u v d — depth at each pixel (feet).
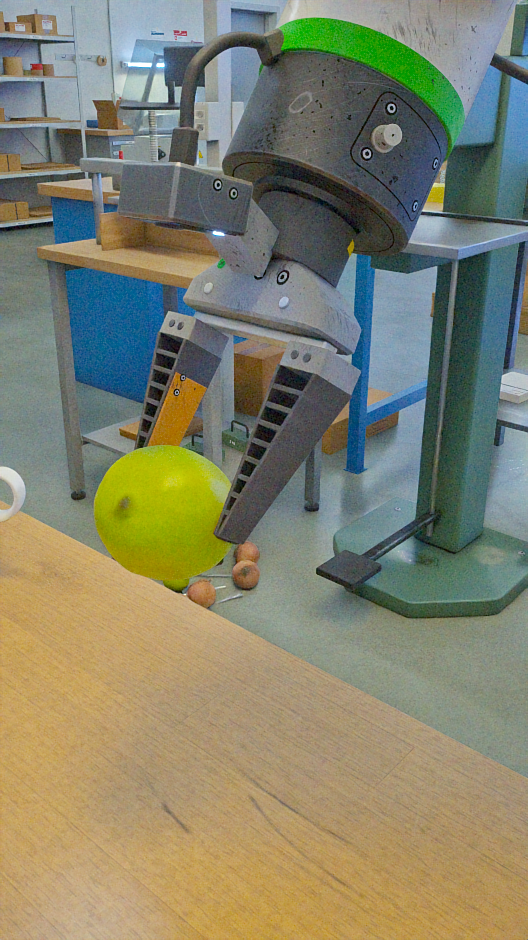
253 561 7.505
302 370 1.208
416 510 7.666
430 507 7.389
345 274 19.825
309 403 1.209
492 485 9.244
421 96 1.225
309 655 6.454
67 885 1.370
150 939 1.284
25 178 27.533
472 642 6.613
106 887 1.367
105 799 1.535
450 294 6.622
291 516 8.558
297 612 6.984
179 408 1.436
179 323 1.431
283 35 1.266
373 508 8.727
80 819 1.493
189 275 6.684
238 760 1.625
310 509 8.645
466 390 6.931
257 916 1.320
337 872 1.394
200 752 1.644
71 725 1.713
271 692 1.808
